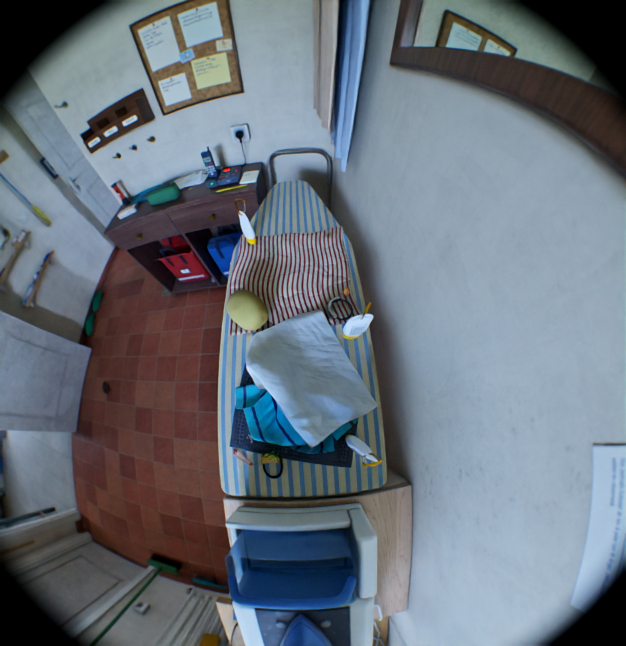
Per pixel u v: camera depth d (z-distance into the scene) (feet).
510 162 0.302
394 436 1.379
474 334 0.620
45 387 2.470
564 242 0.232
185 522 2.843
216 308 4.664
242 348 1.331
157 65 0.779
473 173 0.458
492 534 0.346
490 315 0.534
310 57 1.161
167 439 3.533
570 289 0.241
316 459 1.080
